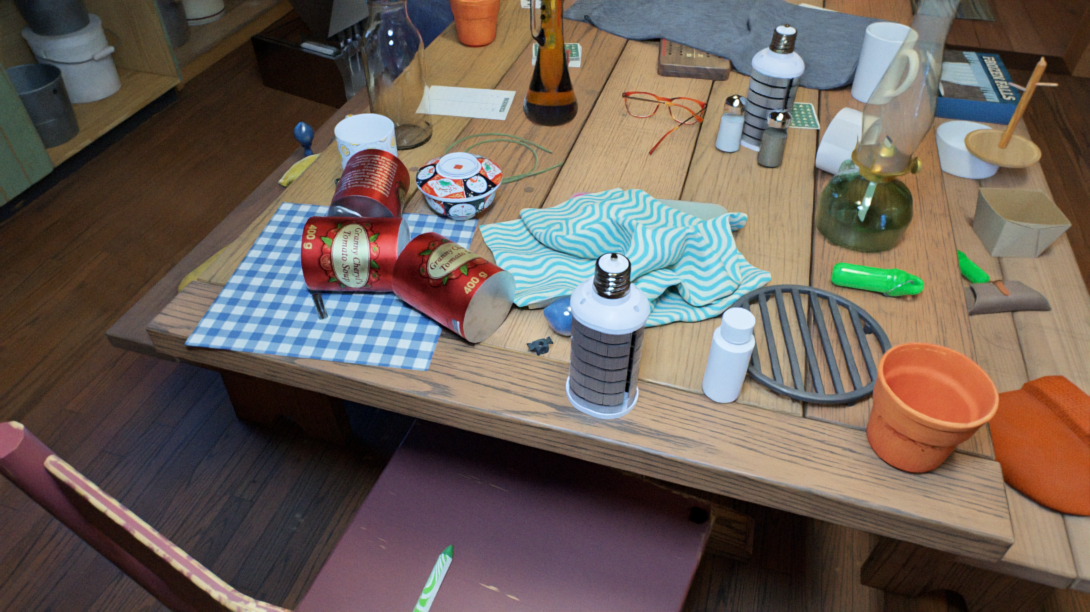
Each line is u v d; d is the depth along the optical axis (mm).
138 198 2360
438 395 773
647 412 758
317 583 938
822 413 757
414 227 989
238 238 971
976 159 1610
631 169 1099
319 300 844
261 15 3321
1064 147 2616
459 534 989
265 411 1650
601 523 1002
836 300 862
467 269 789
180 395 1755
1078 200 2372
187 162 2521
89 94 2602
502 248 948
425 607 901
